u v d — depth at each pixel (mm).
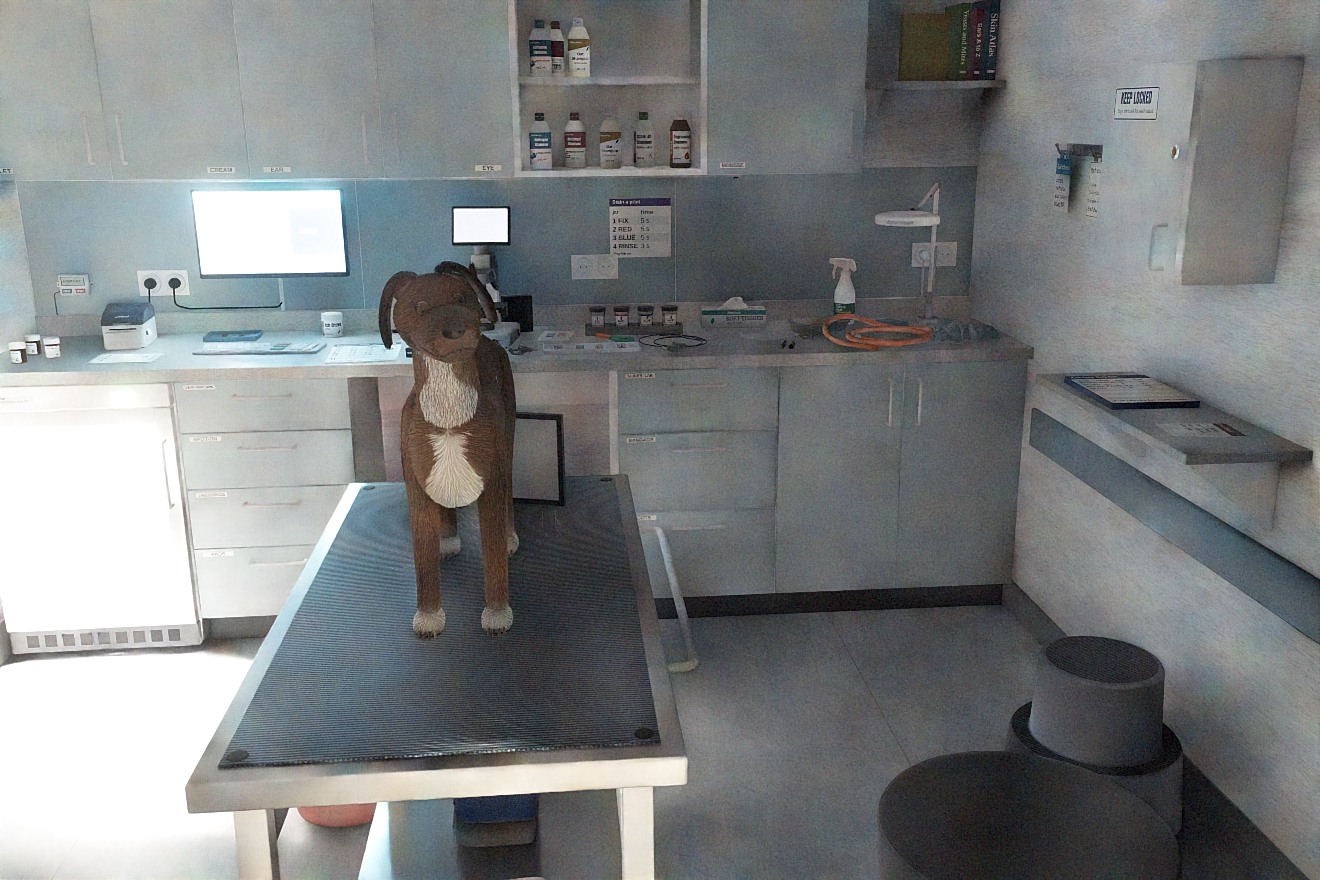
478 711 1575
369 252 4045
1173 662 2929
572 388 4203
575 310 4141
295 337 3963
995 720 3274
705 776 3007
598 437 4290
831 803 2887
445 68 3610
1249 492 2478
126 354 3661
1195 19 2746
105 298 4007
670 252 4134
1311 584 2354
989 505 3853
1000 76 3930
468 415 1669
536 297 4136
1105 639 2857
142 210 3944
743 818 2828
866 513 3821
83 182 3905
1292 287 2414
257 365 3526
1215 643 2739
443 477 1679
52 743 3200
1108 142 2717
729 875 2620
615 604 1913
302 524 3662
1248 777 2627
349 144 3643
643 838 1538
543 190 4043
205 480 3598
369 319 4085
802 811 2855
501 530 1791
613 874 2260
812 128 3756
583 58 3735
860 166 3801
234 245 3920
